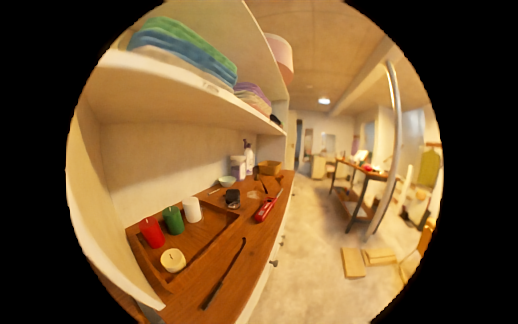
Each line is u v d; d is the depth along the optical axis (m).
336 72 1.094
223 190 0.538
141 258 0.122
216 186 0.580
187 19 0.095
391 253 0.418
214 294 0.108
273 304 0.433
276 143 0.983
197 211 0.288
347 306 0.242
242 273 0.162
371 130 2.580
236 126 0.524
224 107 0.214
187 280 0.120
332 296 0.383
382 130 1.473
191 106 0.184
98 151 0.089
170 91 0.104
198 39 0.098
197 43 0.099
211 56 0.131
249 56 0.338
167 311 0.050
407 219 0.701
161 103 0.134
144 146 0.239
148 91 0.083
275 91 0.709
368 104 1.606
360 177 3.137
